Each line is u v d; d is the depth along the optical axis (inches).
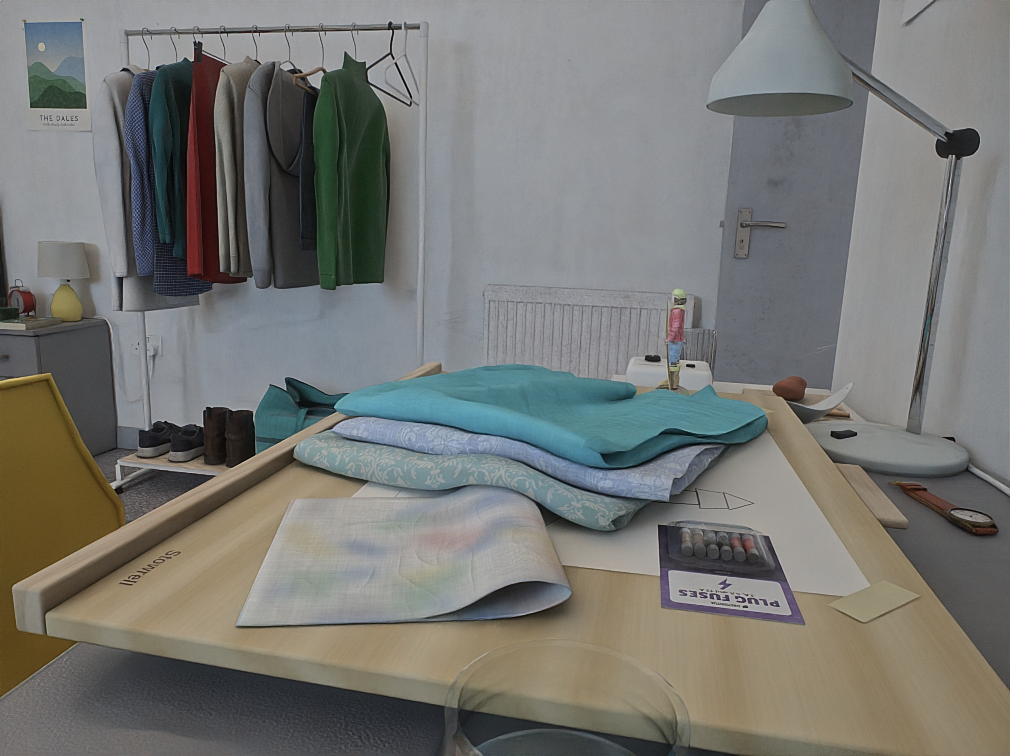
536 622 12.50
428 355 106.59
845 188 84.88
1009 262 27.54
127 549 14.14
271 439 95.01
